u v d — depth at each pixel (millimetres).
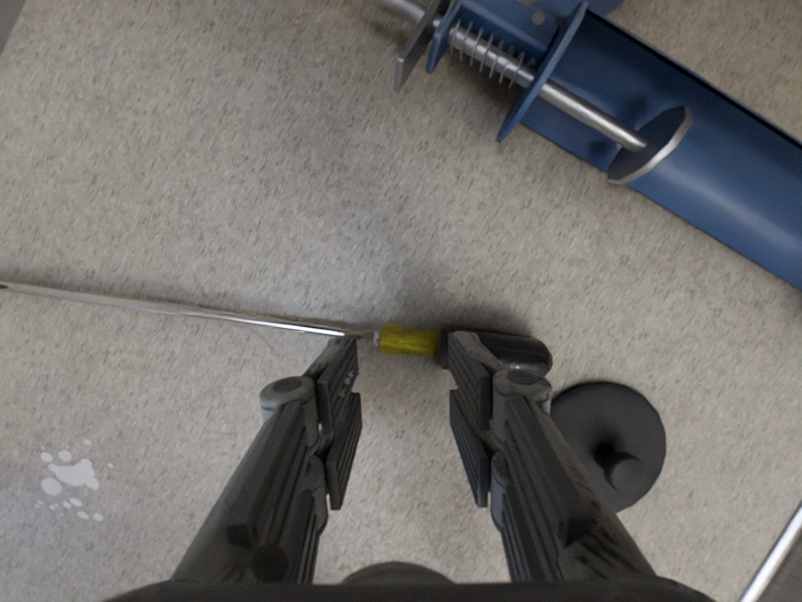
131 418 156
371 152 150
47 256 150
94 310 152
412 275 154
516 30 110
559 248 155
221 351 155
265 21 145
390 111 149
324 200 151
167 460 158
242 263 152
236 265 152
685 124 104
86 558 161
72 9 143
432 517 163
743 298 158
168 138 148
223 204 150
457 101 149
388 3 115
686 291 157
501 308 156
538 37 111
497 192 152
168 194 149
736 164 130
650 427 155
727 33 149
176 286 152
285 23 145
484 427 84
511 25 110
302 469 67
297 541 63
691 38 149
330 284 154
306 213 151
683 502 165
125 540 161
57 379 154
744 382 161
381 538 163
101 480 158
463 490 162
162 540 161
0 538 159
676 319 158
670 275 157
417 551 164
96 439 157
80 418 156
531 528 51
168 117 147
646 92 122
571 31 93
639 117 131
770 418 163
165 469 159
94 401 155
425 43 118
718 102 109
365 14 146
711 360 160
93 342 153
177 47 145
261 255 152
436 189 152
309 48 146
